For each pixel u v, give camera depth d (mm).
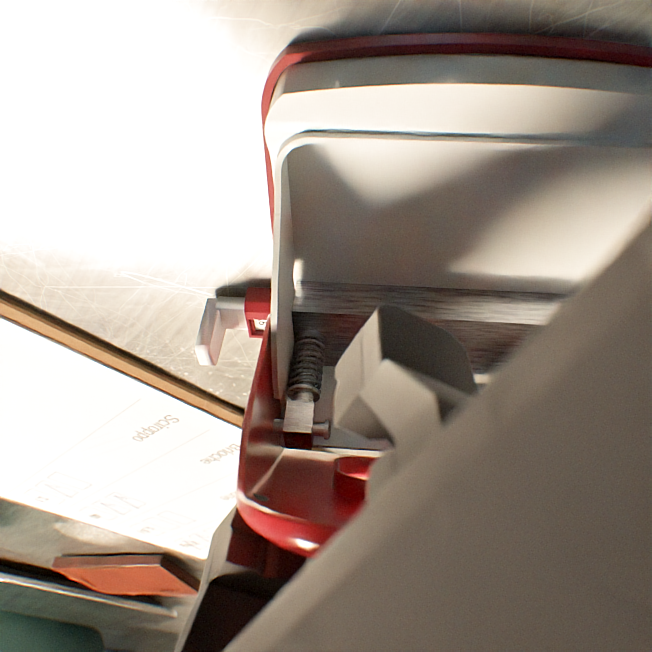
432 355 85
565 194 138
